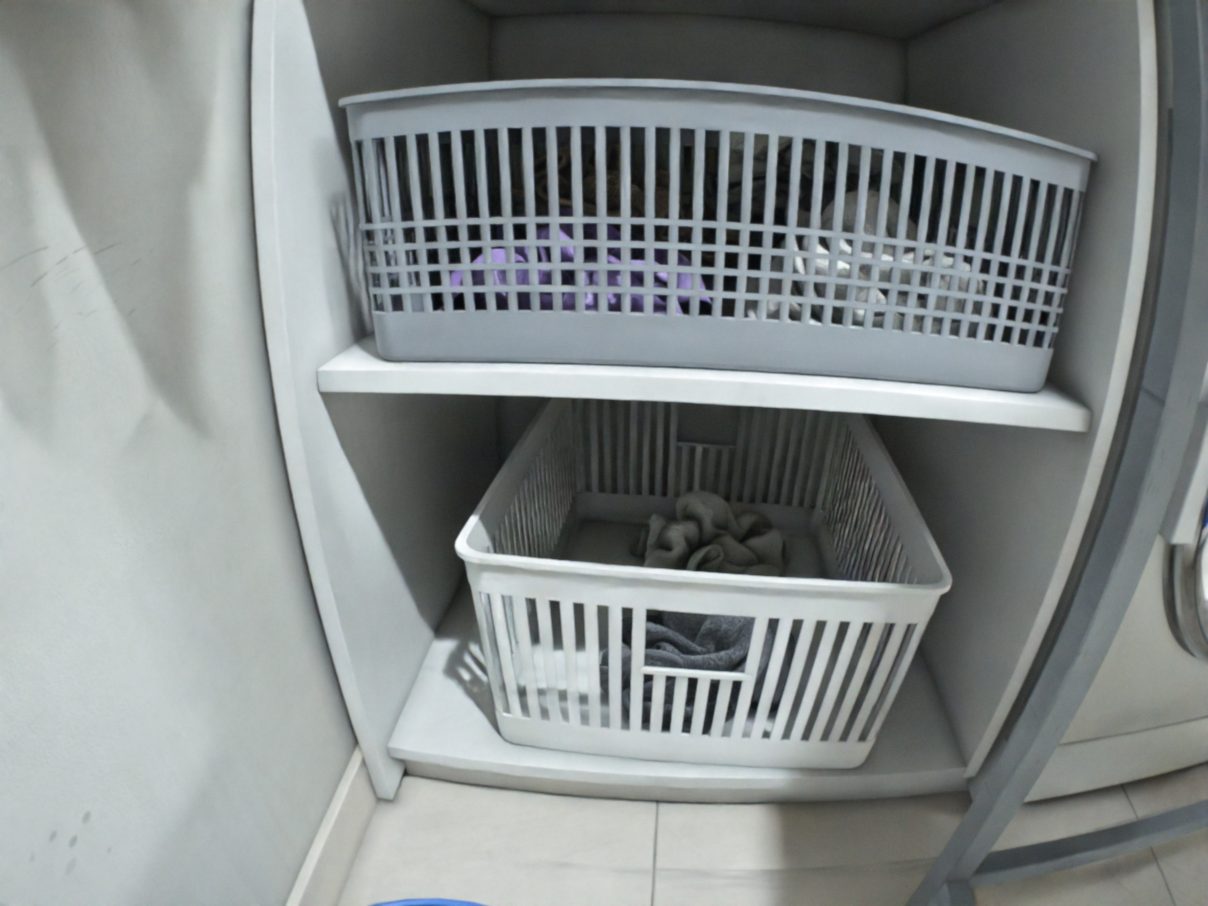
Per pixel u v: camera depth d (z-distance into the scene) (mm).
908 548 608
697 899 562
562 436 943
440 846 613
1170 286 240
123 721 299
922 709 684
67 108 219
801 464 993
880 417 1015
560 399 922
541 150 912
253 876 413
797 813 654
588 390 473
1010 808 381
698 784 624
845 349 461
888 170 396
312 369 479
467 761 638
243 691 436
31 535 239
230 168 378
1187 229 219
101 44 226
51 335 246
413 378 480
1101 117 375
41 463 246
